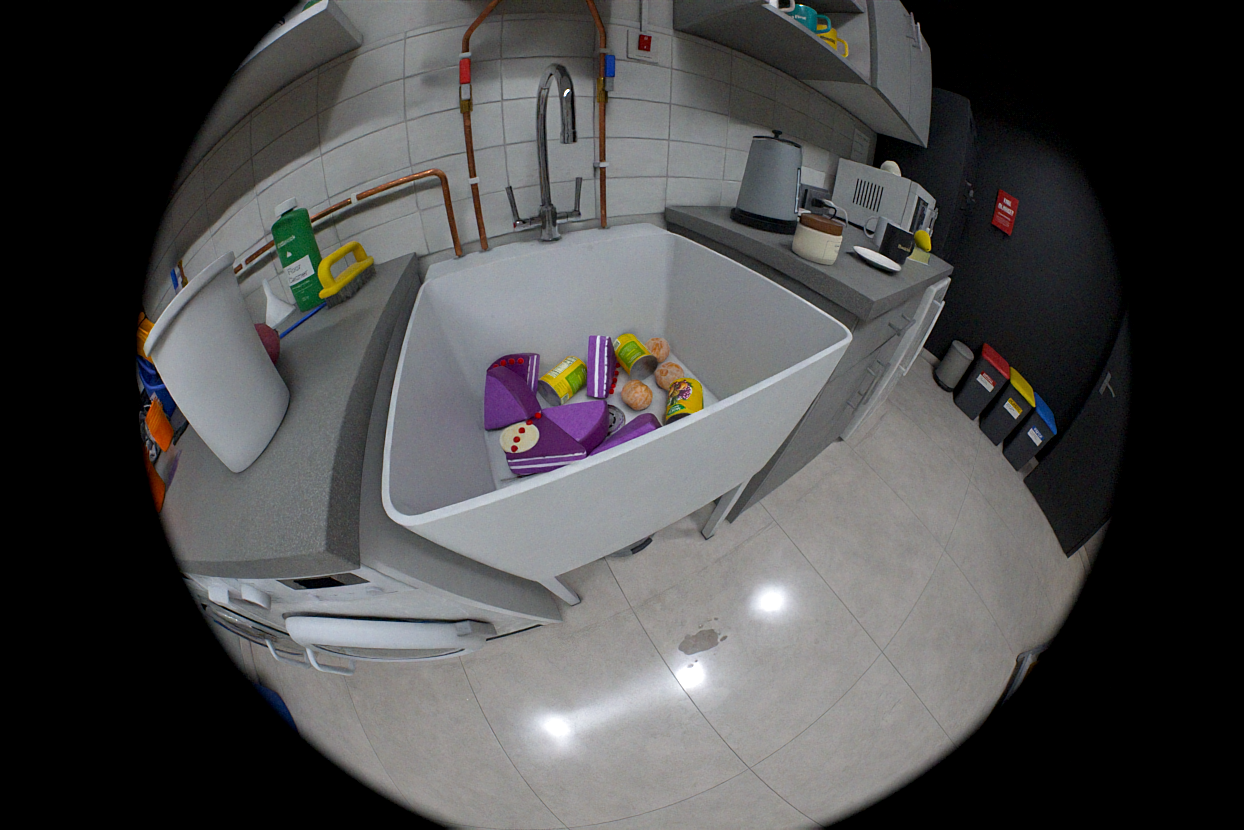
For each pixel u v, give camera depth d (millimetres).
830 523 911
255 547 59
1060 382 533
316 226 338
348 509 132
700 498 443
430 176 436
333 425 159
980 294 1154
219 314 67
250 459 103
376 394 254
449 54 279
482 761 225
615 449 212
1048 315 595
